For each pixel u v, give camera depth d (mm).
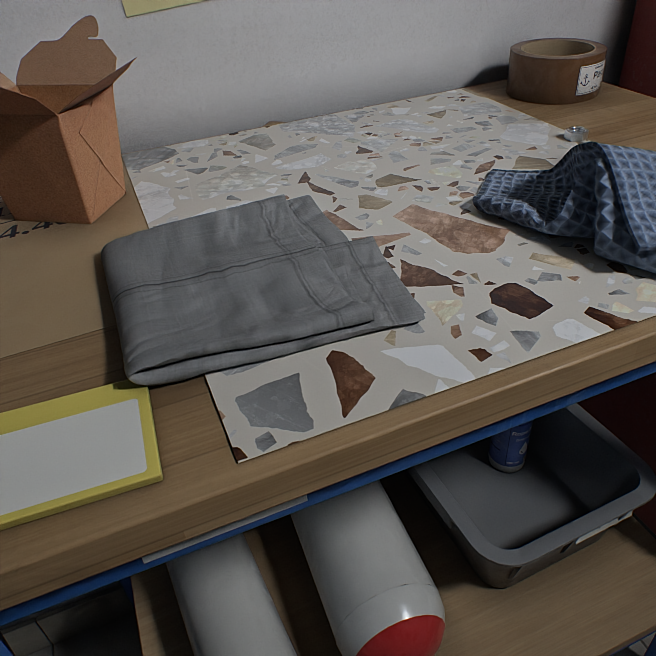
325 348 341
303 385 317
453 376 315
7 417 305
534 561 714
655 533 1024
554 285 377
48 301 401
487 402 308
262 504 281
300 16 635
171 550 307
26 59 510
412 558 672
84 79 494
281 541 823
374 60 693
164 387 324
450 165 542
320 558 689
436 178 521
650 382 937
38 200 486
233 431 293
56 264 441
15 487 268
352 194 505
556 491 854
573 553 781
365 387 312
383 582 634
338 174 541
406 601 620
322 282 379
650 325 341
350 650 624
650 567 759
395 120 651
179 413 307
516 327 345
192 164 584
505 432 835
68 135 442
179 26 595
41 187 475
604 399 1049
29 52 510
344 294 368
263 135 639
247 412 303
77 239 472
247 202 505
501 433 842
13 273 435
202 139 641
